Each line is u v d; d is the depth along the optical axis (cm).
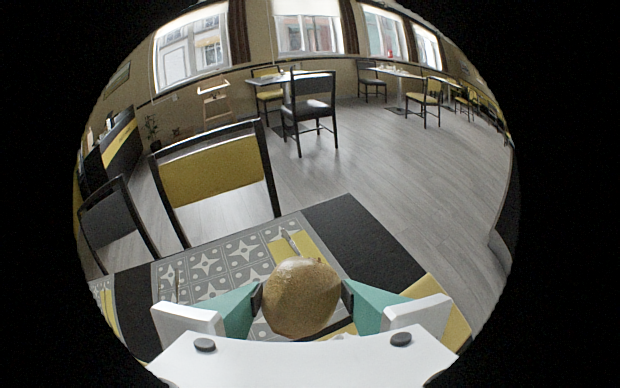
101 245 62.4
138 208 192.9
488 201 149.6
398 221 149.6
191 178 75.5
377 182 186.6
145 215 182.3
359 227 48.0
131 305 33.5
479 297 84.7
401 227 144.9
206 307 8.2
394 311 6.2
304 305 11.9
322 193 181.7
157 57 236.6
